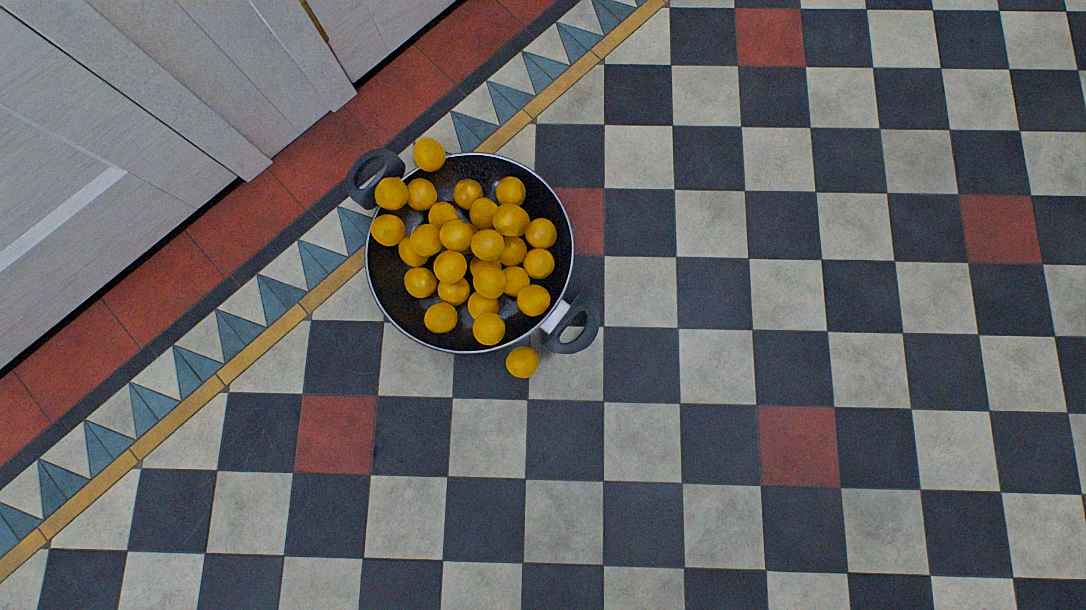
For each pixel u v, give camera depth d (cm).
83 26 44.3
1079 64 73.5
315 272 69.1
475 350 62.4
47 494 63.9
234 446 64.7
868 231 69.1
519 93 73.8
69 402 66.1
